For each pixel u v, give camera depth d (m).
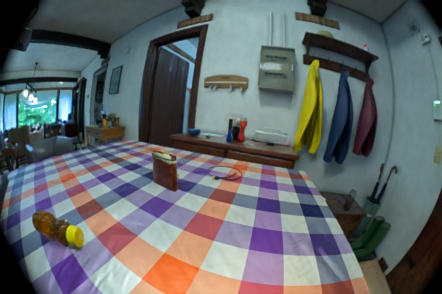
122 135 1.734
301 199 0.416
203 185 0.465
